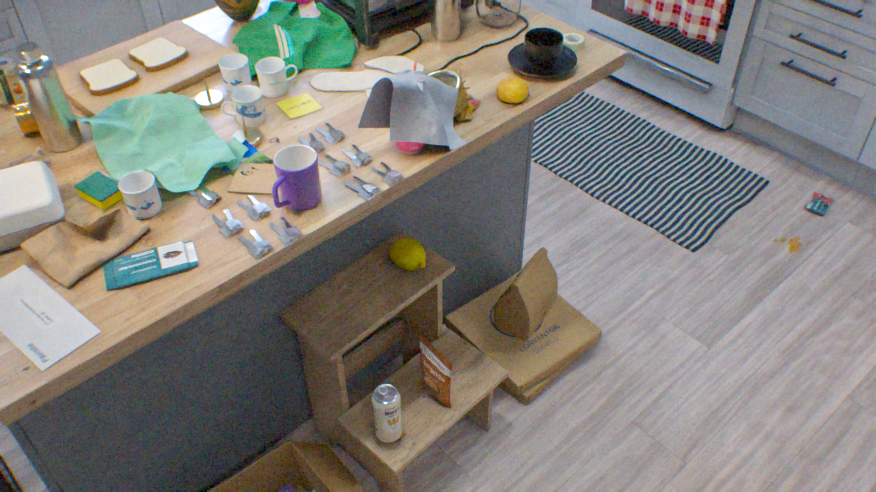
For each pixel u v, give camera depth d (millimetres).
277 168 1449
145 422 1810
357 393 2323
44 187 1449
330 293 1920
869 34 2581
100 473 1795
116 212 1470
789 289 2591
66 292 1365
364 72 1839
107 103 1741
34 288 1370
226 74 1768
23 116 1654
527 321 2290
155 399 1794
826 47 2715
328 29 1956
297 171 1440
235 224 1469
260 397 2055
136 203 1467
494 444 2193
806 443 2180
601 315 2524
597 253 2726
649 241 2764
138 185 1512
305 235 1460
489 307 2440
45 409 1594
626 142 3167
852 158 2827
